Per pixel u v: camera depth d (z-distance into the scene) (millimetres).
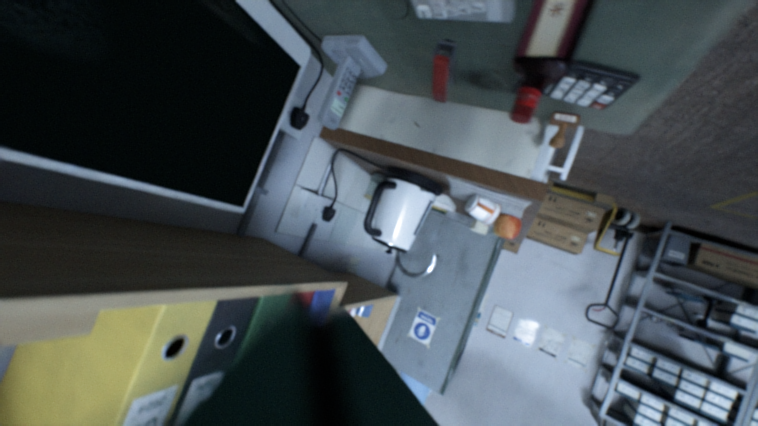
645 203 2959
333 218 1168
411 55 627
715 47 1197
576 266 3760
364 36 626
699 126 1655
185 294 379
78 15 300
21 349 469
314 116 911
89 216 499
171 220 643
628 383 3183
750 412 2695
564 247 3473
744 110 1437
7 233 343
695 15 339
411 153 803
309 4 592
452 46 536
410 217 903
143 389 378
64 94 309
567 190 3326
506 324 3905
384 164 951
